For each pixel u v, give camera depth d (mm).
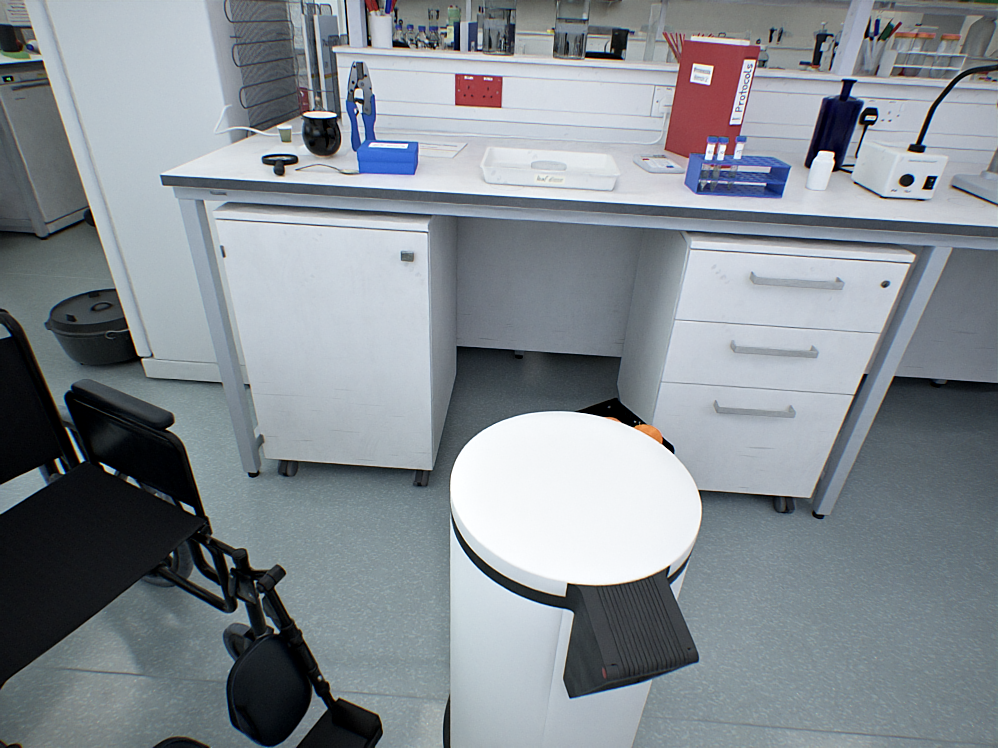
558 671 770
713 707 1263
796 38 7076
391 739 1179
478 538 727
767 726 1234
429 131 1913
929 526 1759
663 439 1349
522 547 709
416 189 1292
